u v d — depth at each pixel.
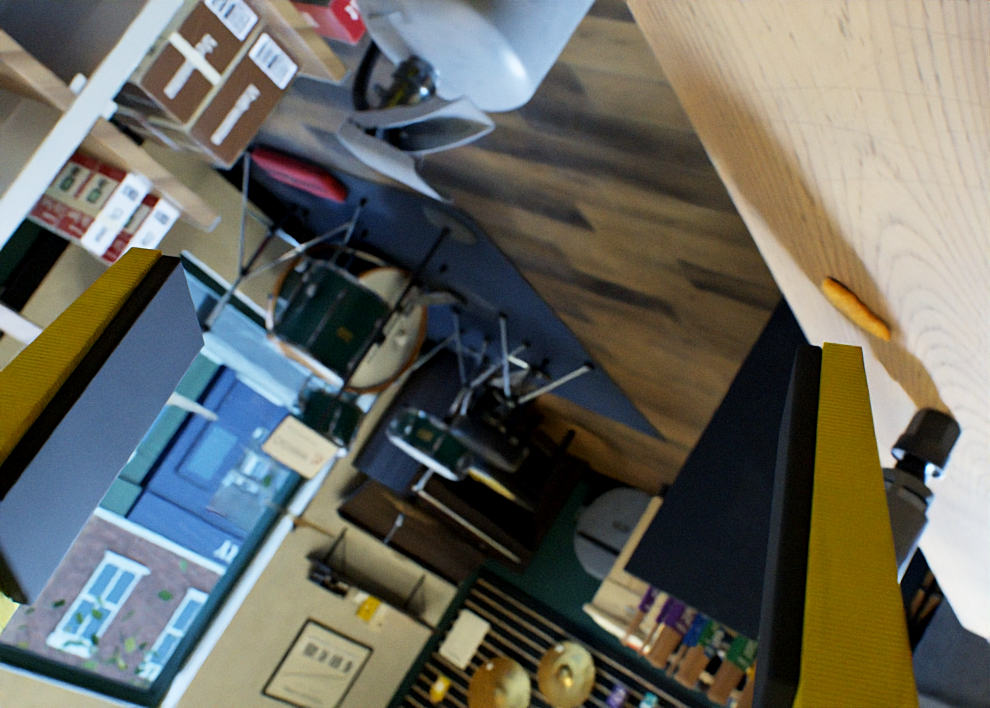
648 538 2.616
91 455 0.093
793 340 2.674
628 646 6.352
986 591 0.908
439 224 3.852
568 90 2.425
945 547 0.859
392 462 5.861
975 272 0.458
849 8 0.354
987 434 0.607
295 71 1.732
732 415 2.660
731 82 0.433
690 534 2.570
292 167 4.218
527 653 6.617
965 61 0.346
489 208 3.470
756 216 0.526
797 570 0.074
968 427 0.613
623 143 2.508
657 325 3.577
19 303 4.366
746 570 2.465
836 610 0.071
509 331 4.823
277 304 4.896
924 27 0.342
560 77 2.391
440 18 0.989
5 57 1.360
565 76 2.373
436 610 6.997
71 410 0.089
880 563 0.074
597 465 6.761
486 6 0.982
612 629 5.954
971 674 1.743
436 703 6.764
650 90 2.220
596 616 5.863
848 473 0.080
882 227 0.468
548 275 3.760
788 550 0.076
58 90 1.420
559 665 6.425
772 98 0.426
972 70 0.348
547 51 1.044
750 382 2.677
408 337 5.052
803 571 0.074
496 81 1.036
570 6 1.042
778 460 0.093
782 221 0.515
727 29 0.402
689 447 4.902
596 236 3.153
